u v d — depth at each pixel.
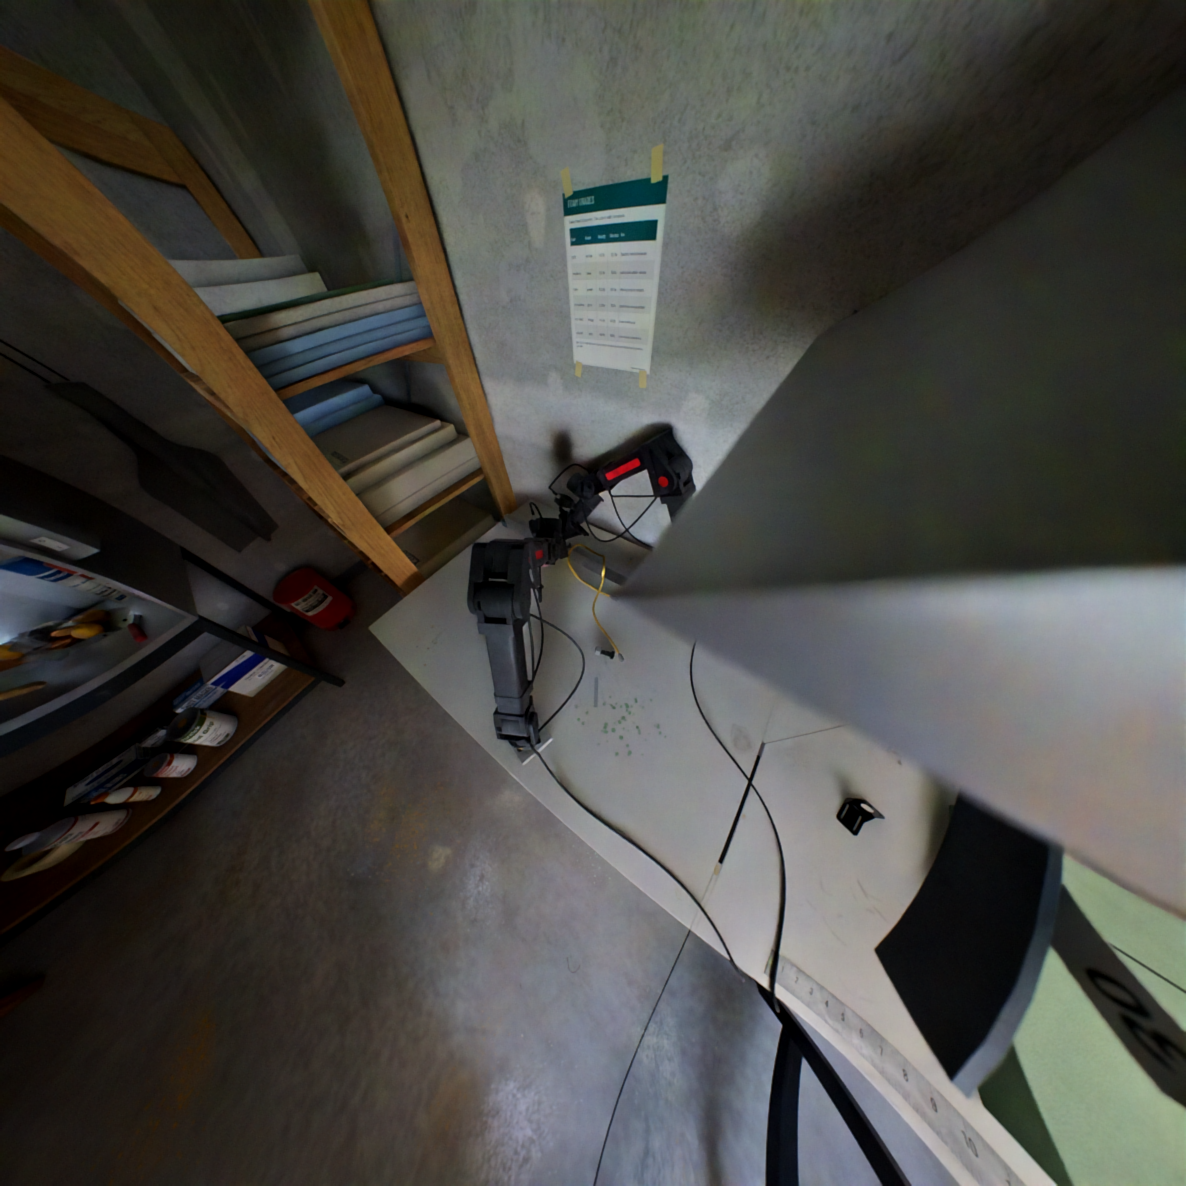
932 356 0.072
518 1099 0.711
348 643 1.762
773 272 0.353
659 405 0.599
